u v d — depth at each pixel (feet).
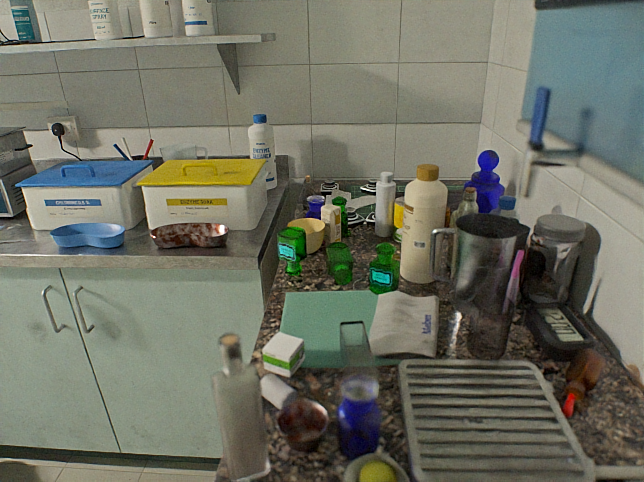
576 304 2.863
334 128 5.137
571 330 2.470
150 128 5.257
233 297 3.838
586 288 2.737
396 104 4.980
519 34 3.823
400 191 4.880
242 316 3.922
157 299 3.895
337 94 4.968
